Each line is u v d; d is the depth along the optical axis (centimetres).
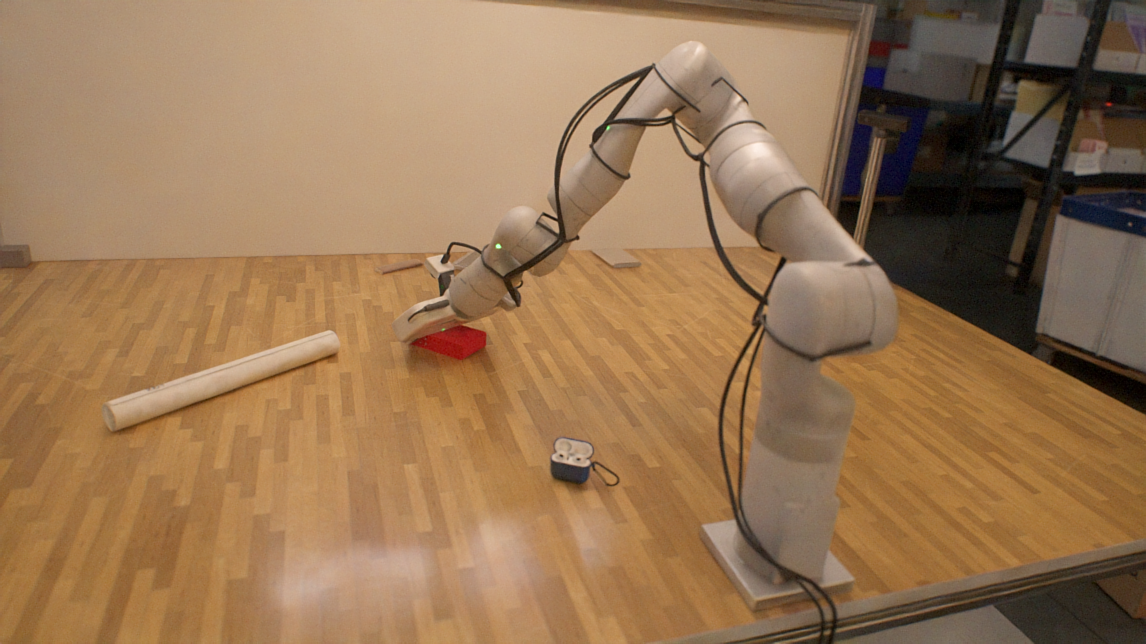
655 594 78.1
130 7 139.1
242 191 156.8
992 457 109.9
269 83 151.2
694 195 191.5
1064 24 407.6
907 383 131.1
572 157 177.5
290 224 162.3
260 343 123.8
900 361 139.7
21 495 83.6
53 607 69.5
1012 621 187.0
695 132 103.3
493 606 74.6
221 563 76.7
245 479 89.9
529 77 167.6
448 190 170.8
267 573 75.9
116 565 75.1
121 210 150.7
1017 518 96.1
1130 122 465.7
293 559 78.1
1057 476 106.5
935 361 141.2
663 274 174.6
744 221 84.7
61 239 149.1
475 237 176.8
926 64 603.3
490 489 92.5
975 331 157.8
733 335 144.4
